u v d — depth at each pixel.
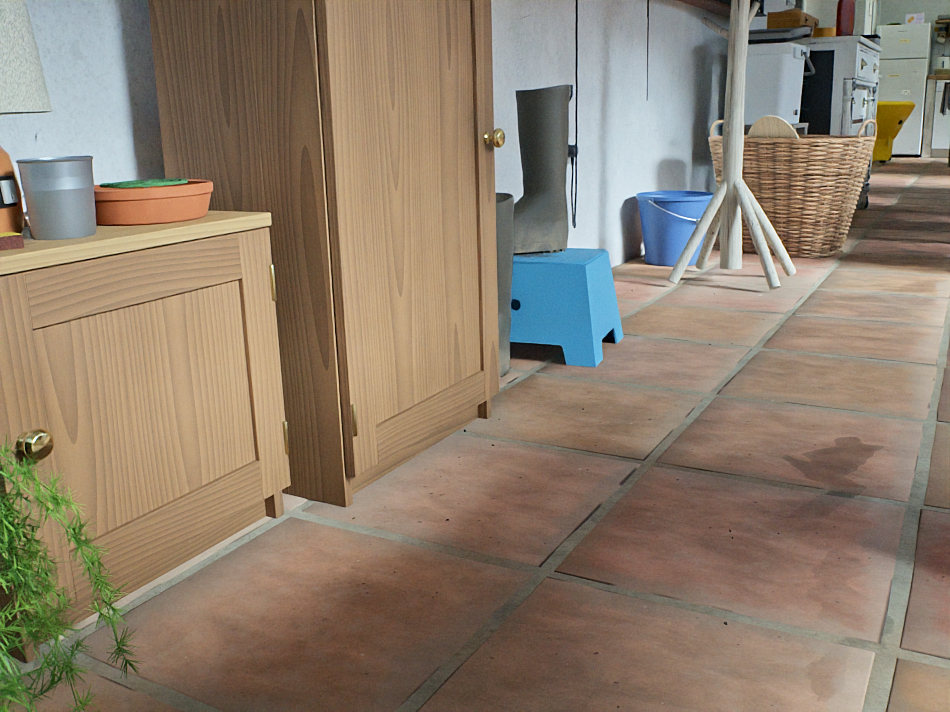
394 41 1.339
